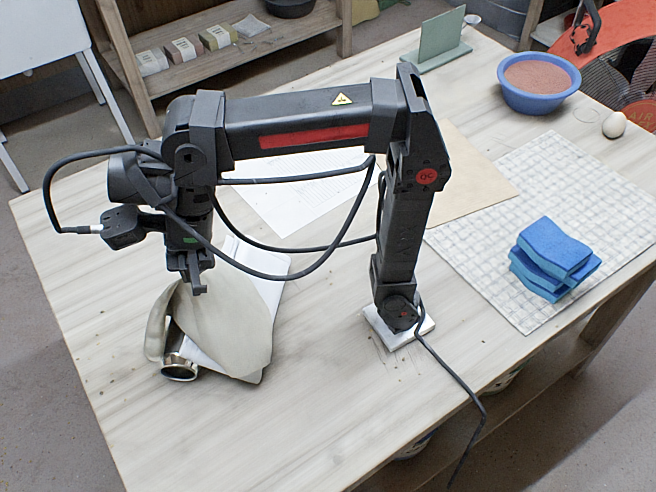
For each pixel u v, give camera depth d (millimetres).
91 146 2526
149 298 960
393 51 1420
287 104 544
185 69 2505
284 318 923
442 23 1309
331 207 1078
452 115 1245
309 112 533
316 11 2789
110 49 2638
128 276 992
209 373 864
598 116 1222
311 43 3005
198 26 2742
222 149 544
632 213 1032
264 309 864
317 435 795
